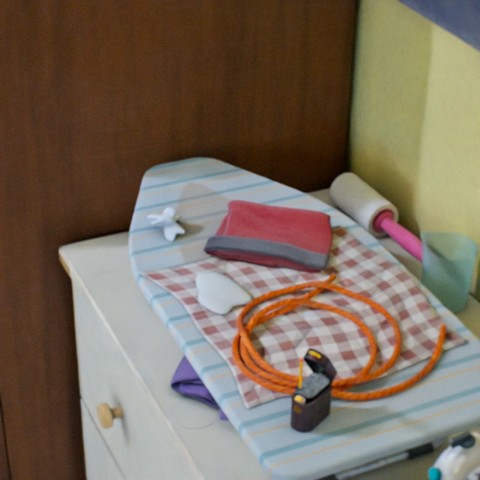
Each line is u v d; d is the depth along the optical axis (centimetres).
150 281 134.3
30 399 174.3
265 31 159.8
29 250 161.4
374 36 163.7
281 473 107.7
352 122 175.3
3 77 147.1
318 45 164.6
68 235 162.9
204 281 130.8
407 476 122.0
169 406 131.5
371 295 132.1
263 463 109.1
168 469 138.0
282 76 164.6
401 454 123.6
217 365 121.1
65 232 162.4
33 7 144.1
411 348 123.5
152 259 138.3
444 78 149.5
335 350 123.2
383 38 161.6
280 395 116.7
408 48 156.0
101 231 164.8
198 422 129.3
